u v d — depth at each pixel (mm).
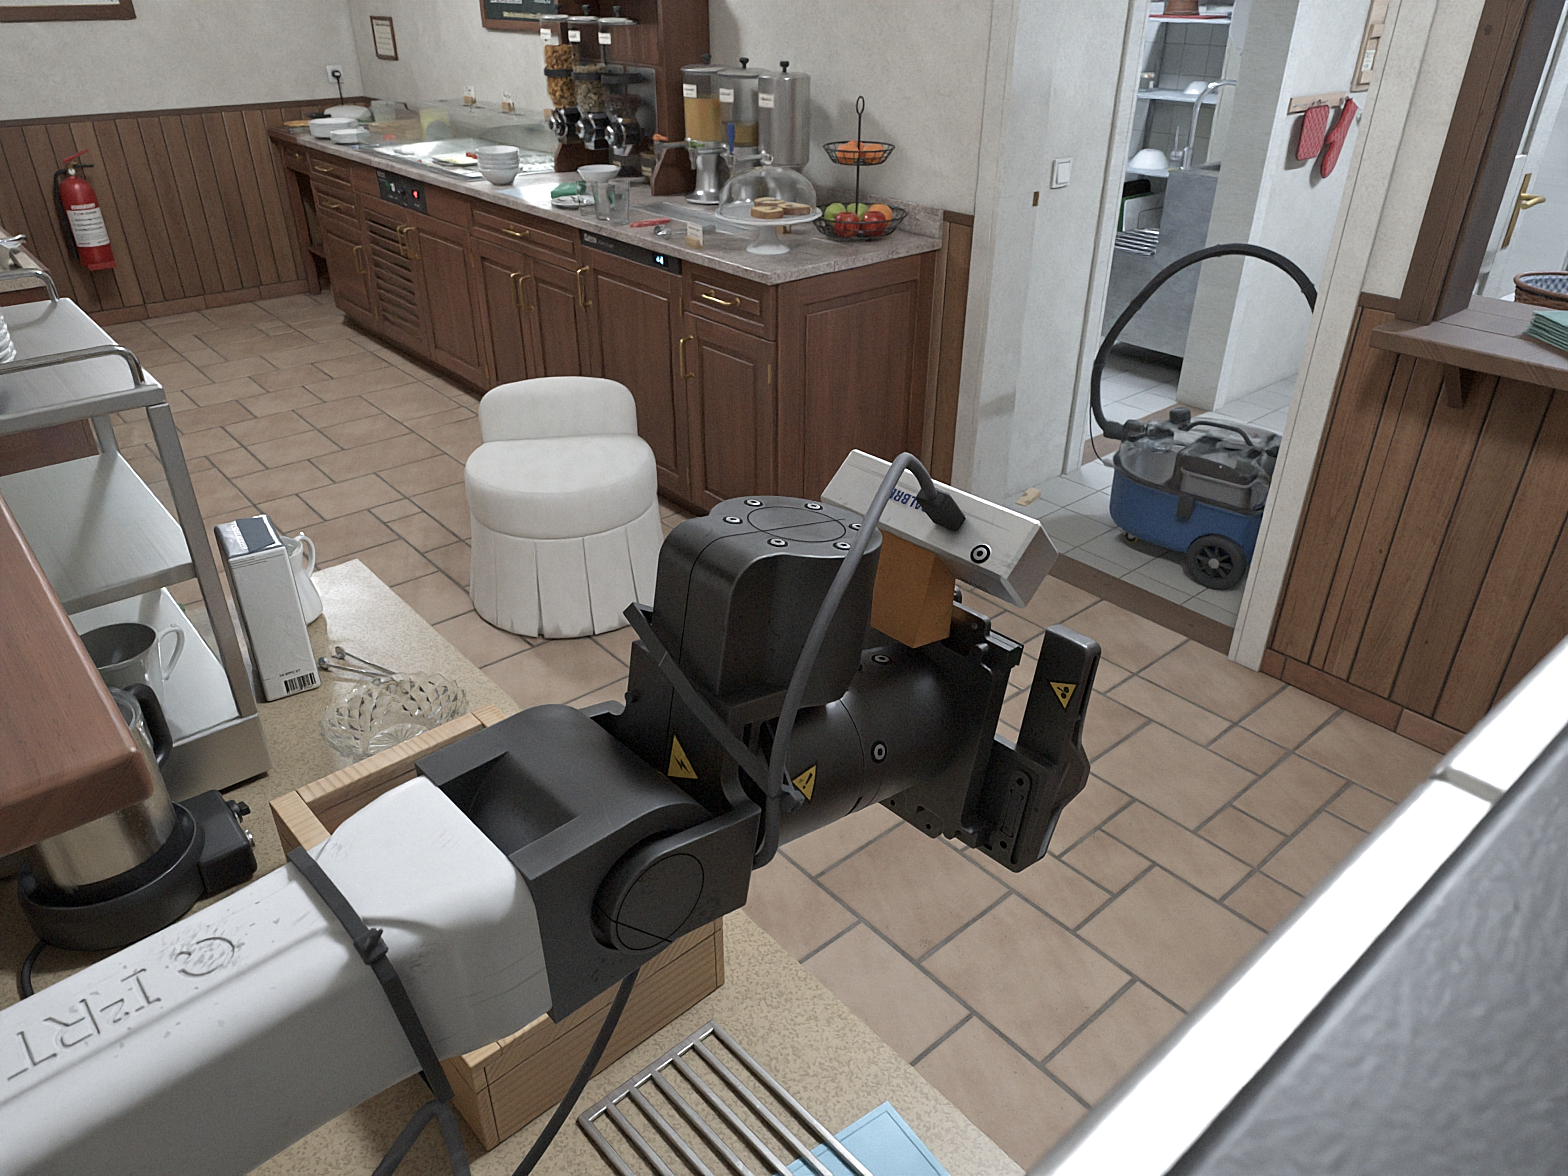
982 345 3145
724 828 321
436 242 4293
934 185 3111
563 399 3023
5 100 4926
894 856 2219
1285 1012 101
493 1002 291
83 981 259
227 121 5520
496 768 326
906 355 3261
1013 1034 1848
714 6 3569
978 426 3263
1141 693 2719
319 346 5218
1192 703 2685
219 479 3858
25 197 5102
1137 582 3211
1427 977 94
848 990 1928
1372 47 4162
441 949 275
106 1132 235
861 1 3099
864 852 2229
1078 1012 1887
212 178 5573
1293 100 3932
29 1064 238
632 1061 775
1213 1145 81
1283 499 2593
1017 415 3582
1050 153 3186
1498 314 2273
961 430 3315
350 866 288
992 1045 1829
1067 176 3257
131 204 5387
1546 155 4359
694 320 3126
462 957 279
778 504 369
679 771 348
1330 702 2681
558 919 295
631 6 3871
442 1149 717
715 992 827
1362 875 117
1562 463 2136
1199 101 4274
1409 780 2427
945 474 3442
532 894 285
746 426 3102
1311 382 2452
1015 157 2913
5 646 403
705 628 328
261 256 5864
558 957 301
